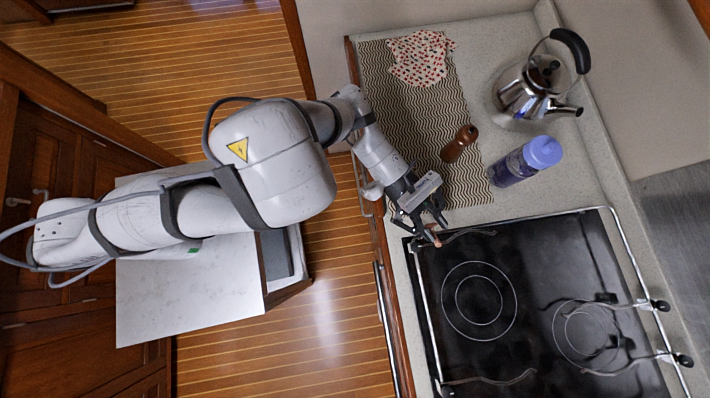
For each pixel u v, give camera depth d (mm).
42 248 387
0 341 738
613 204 698
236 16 1961
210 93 1812
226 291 687
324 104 356
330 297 1507
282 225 243
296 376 1415
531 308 648
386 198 717
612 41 657
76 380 912
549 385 610
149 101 1797
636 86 622
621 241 691
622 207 677
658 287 627
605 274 666
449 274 666
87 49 1891
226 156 214
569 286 660
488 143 755
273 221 234
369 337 1459
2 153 770
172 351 1443
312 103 302
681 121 553
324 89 1080
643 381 612
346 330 1467
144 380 1177
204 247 713
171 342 1453
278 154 214
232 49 1894
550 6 794
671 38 549
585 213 702
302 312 1488
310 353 1441
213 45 1902
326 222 1607
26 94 864
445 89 794
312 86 1041
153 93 1811
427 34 837
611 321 641
